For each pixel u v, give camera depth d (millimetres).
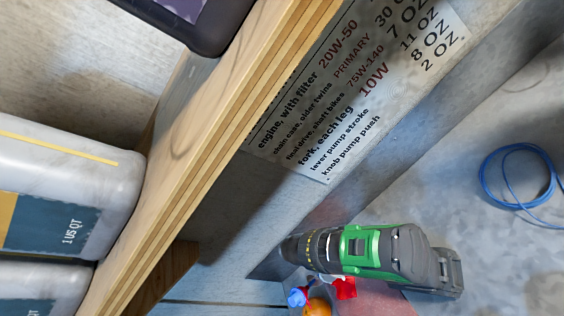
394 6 321
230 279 632
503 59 409
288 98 364
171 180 155
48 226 201
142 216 185
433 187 473
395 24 335
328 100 382
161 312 651
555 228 343
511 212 379
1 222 189
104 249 233
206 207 463
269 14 118
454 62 398
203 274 591
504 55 404
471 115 462
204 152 137
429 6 331
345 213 564
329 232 336
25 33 258
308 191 501
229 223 504
